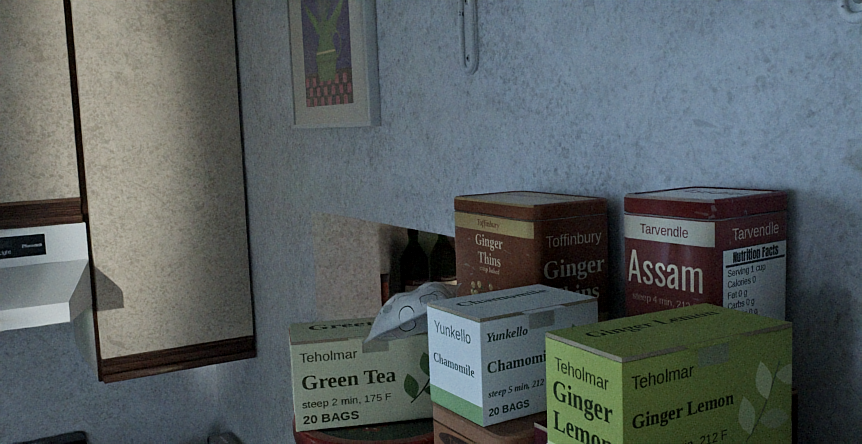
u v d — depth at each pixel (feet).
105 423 6.187
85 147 4.961
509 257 2.392
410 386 2.290
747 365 1.528
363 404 2.269
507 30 2.865
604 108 2.484
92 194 5.001
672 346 1.445
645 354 1.411
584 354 1.473
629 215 1.961
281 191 4.928
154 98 5.134
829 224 1.884
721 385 1.501
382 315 2.222
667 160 2.287
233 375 6.155
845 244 1.855
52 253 4.928
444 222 3.343
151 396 6.338
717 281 1.793
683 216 1.832
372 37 3.688
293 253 4.848
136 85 5.076
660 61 2.277
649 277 1.929
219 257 5.413
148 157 5.144
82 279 4.865
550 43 2.673
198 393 6.515
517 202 2.405
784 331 1.567
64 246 4.958
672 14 2.225
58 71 4.857
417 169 3.495
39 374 5.937
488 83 2.991
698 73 2.168
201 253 5.353
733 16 2.058
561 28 2.620
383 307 2.251
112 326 5.118
